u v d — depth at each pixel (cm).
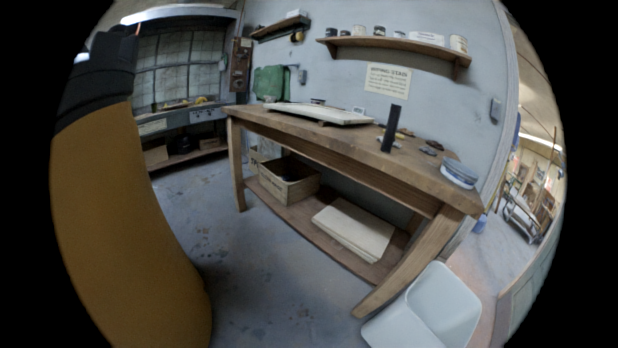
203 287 66.6
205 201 133.7
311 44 108.0
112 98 14.7
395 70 76.3
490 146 48.4
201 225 108.5
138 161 30.2
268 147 173.8
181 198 129.6
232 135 98.1
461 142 62.5
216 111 165.0
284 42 125.0
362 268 66.8
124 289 11.8
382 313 45.3
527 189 220.8
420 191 35.3
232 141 99.9
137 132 31.2
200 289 55.9
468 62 37.5
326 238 82.6
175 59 128.6
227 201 139.6
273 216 132.5
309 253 104.4
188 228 102.2
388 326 38.0
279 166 130.4
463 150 62.6
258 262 92.4
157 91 130.6
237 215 126.6
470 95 49.6
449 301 35.9
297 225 88.9
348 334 55.5
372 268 66.7
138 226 24.8
